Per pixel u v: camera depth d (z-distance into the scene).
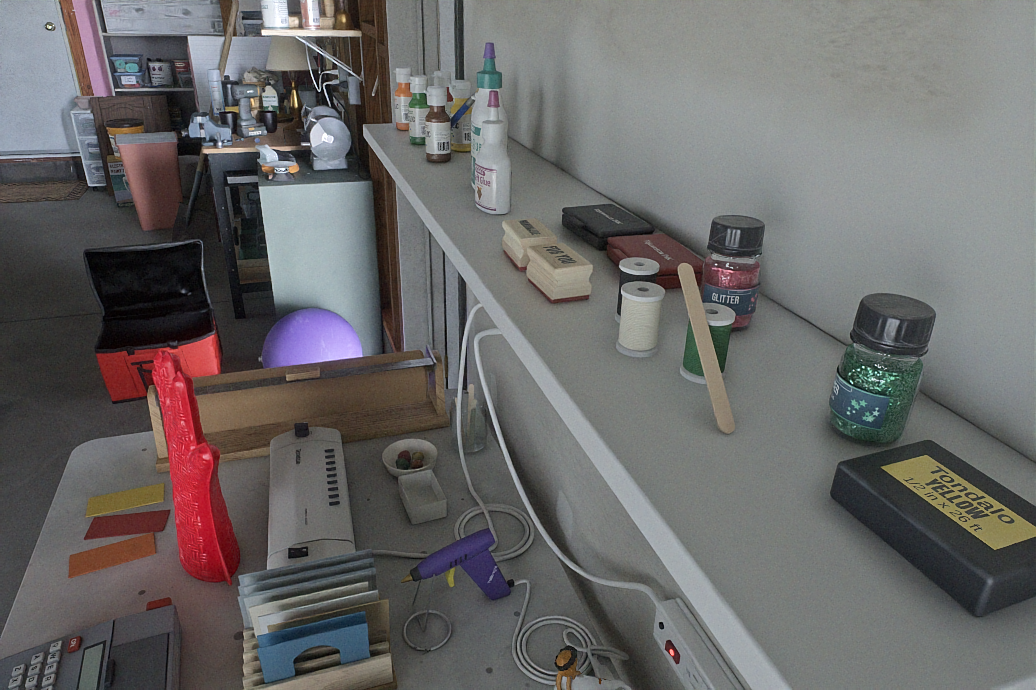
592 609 1.088
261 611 0.874
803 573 0.312
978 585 0.287
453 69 2.285
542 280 0.579
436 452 1.305
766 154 0.578
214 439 1.348
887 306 0.381
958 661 0.273
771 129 0.568
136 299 3.006
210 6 5.381
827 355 0.500
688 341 0.459
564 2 0.920
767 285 0.596
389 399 1.394
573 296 0.571
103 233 4.723
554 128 1.002
